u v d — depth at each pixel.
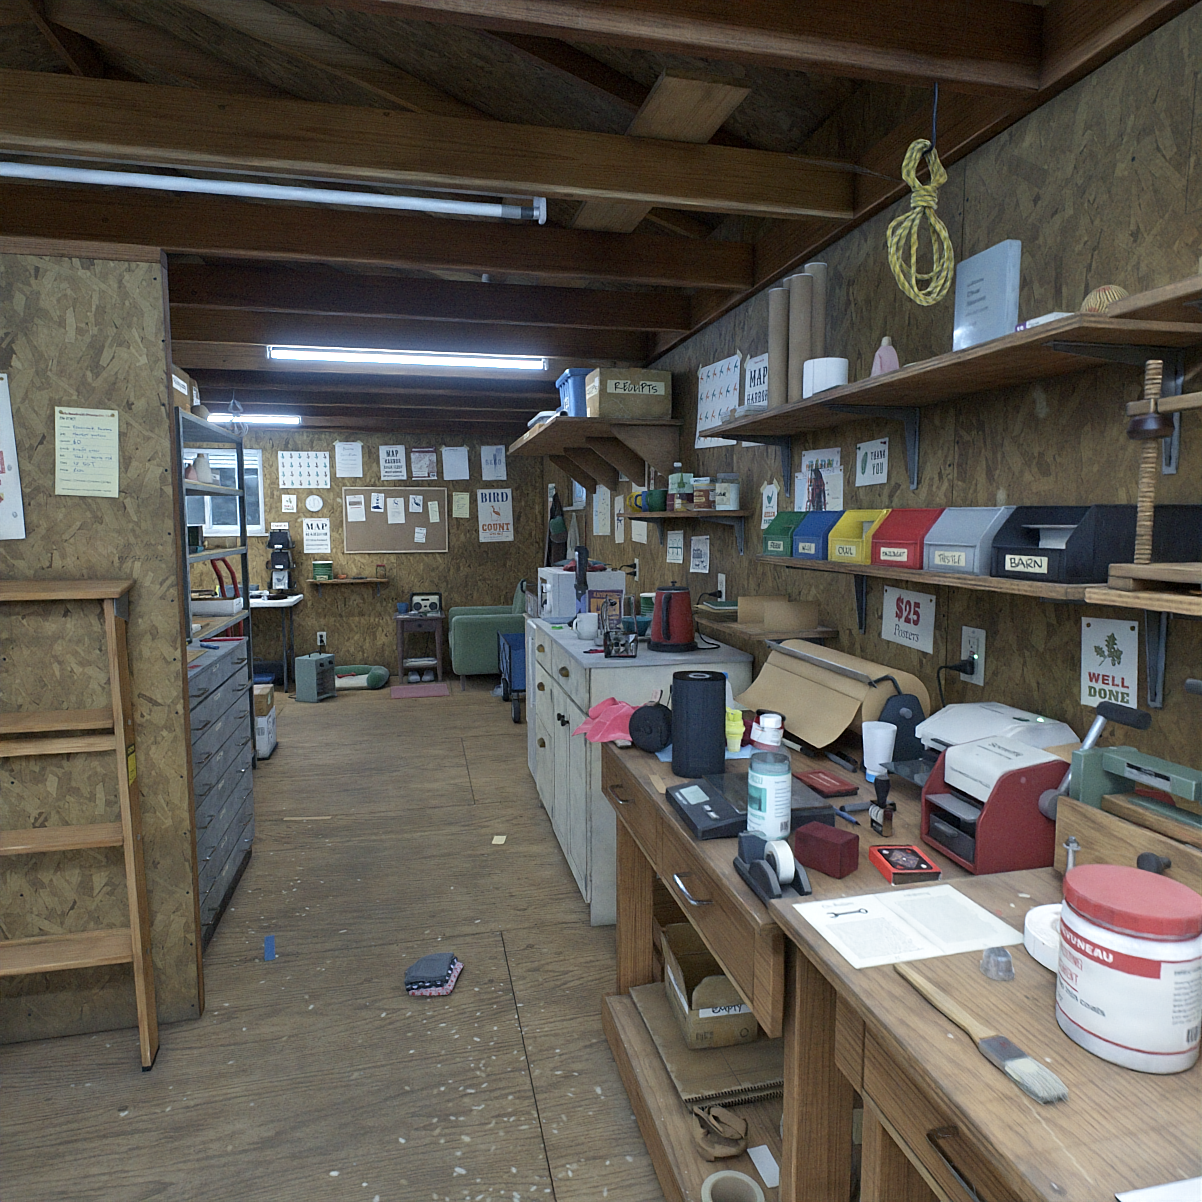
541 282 2.982
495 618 6.359
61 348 1.970
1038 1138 0.597
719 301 2.861
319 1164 1.697
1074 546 1.099
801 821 1.276
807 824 1.183
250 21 2.688
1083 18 1.298
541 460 7.148
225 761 2.787
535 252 2.411
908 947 0.862
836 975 0.814
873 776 1.515
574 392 3.594
